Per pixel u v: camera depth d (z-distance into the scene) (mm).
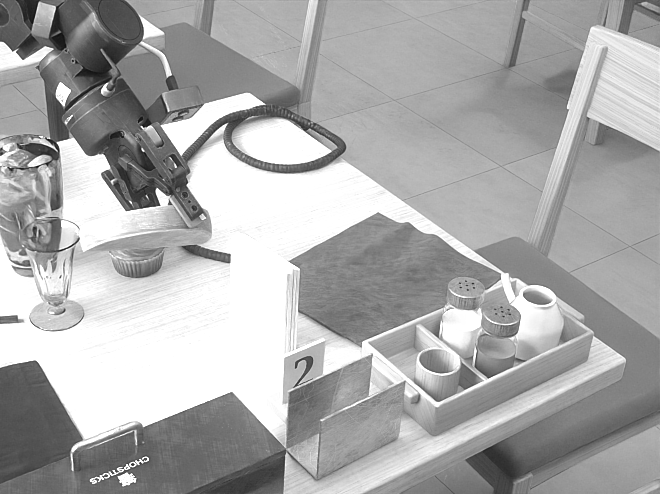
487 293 1269
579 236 2804
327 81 3450
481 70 3576
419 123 3255
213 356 1213
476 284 1195
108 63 1129
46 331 1232
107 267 1337
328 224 1440
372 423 1080
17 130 3093
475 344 1179
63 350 1207
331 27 3792
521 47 3741
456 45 3726
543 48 3744
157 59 2475
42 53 1810
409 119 3273
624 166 3111
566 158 1888
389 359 1215
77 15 1105
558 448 1554
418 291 1322
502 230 2808
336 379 1094
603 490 2091
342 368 1092
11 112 3177
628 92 1798
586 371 1226
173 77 1203
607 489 2093
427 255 1368
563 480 2106
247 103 1705
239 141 1606
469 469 2117
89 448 1003
